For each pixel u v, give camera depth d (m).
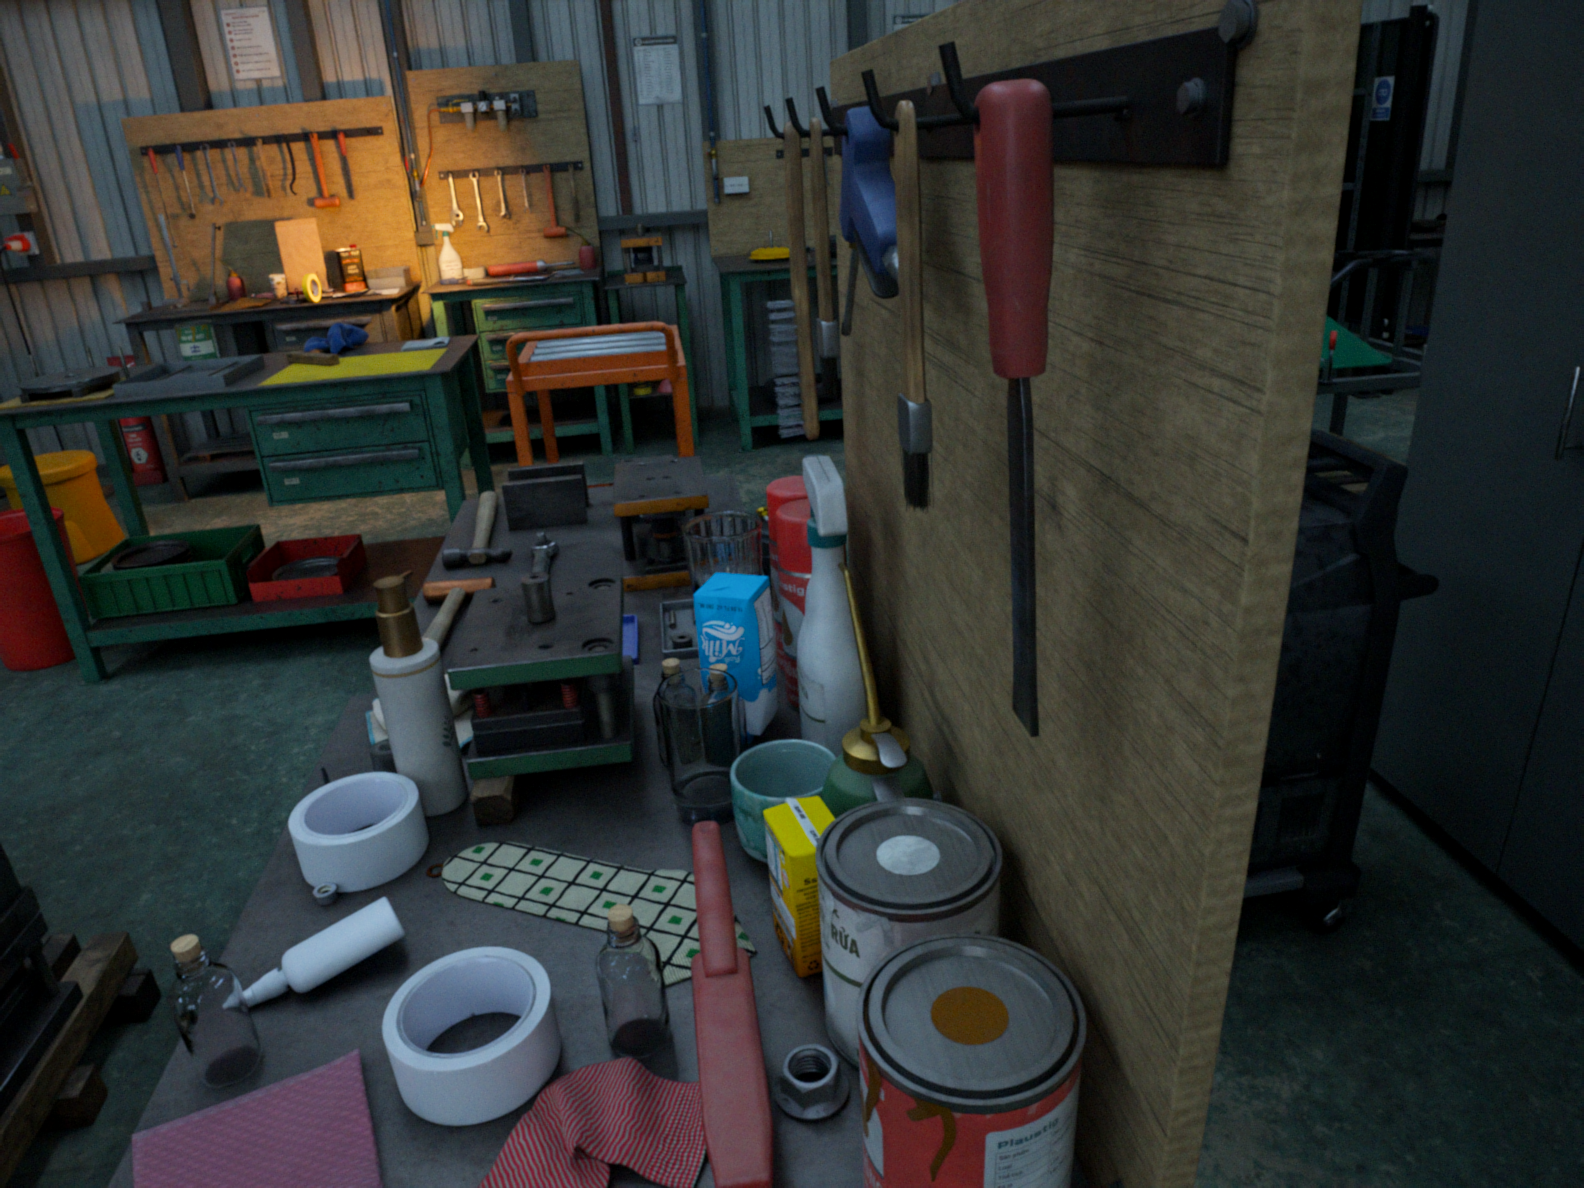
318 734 2.761
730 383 5.512
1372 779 2.292
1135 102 0.361
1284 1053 1.639
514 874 0.810
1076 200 0.432
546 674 0.857
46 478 3.967
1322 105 0.280
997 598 0.603
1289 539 0.331
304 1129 0.593
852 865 0.603
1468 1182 1.408
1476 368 1.816
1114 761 0.456
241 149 4.800
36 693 3.074
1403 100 4.830
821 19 5.035
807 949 0.688
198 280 4.992
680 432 3.125
